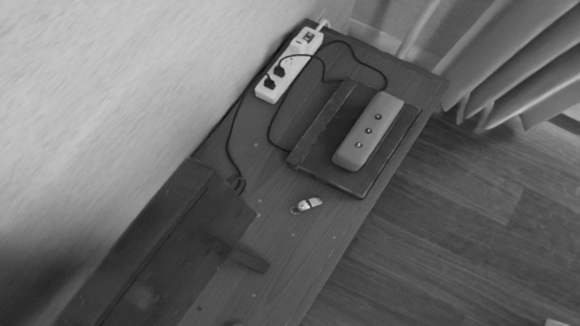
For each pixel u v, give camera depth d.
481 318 1.139
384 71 0.822
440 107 1.350
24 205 0.407
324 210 0.726
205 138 0.785
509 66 1.073
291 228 0.713
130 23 0.385
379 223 1.218
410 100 0.802
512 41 0.888
